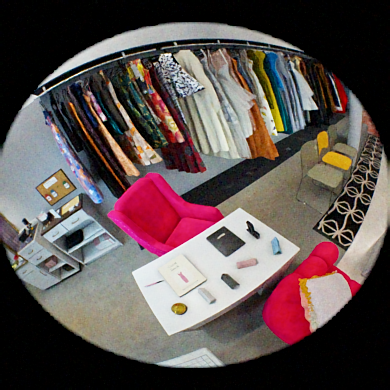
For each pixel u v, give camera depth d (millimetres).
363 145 2381
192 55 1225
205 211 1533
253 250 924
